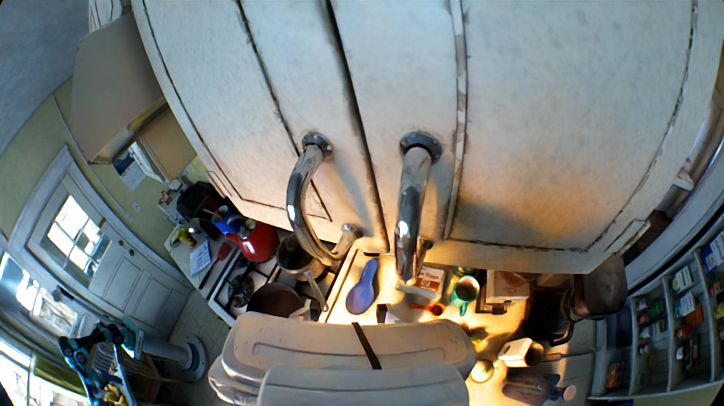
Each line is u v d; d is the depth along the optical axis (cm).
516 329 40.7
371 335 13.7
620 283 14.5
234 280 77.7
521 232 10.5
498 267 14.3
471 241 12.9
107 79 6.3
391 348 12.2
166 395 60.8
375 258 73.3
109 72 6.2
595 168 5.3
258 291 64.9
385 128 9.2
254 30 6.9
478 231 12.0
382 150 10.3
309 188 15.1
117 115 9.2
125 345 38.2
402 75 7.1
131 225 104.2
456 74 6.2
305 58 7.7
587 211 6.9
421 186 7.8
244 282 76.5
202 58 8.7
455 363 9.2
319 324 14.5
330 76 8.1
